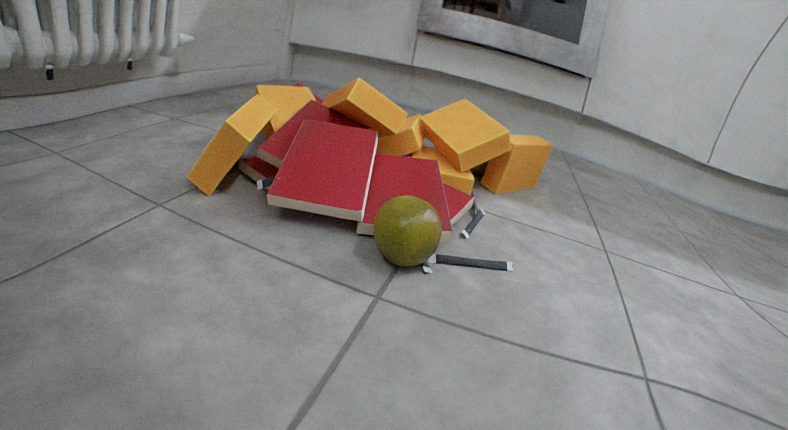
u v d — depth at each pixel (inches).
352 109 24.31
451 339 13.23
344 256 16.91
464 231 20.65
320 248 17.12
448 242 19.84
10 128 22.11
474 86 50.97
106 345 9.44
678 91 38.74
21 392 7.48
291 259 15.91
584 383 11.72
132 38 26.39
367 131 22.85
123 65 30.53
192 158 23.53
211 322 11.66
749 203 41.14
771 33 33.21
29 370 7.98
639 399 11.01
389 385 10.89
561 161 43.26
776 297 20.68
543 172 36.60
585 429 9.79
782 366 13.89
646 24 37.61
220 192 20.06
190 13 36.15
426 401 10.51
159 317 11.18
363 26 50.57
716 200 42.80
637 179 45.90
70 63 23.14
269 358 10.93
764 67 34.28
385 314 13.90
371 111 23.90
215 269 14.19
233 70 46.29
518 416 10.26
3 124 21.65
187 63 38.78
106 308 10.73
